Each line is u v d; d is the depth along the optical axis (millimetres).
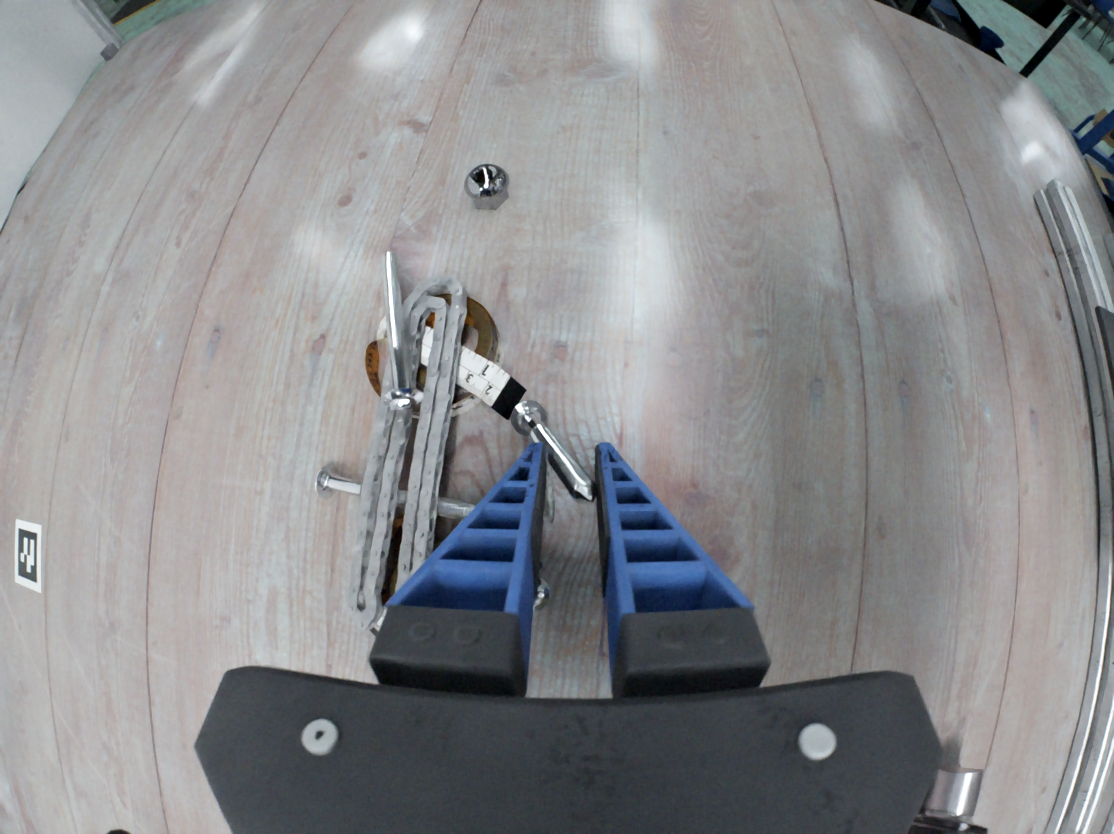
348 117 252
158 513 201
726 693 61
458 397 212
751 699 59
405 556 167
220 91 270
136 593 192
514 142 242
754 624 74
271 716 54
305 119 254
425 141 244
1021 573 188
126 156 263
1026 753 162
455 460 206
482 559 105
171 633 188
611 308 219
